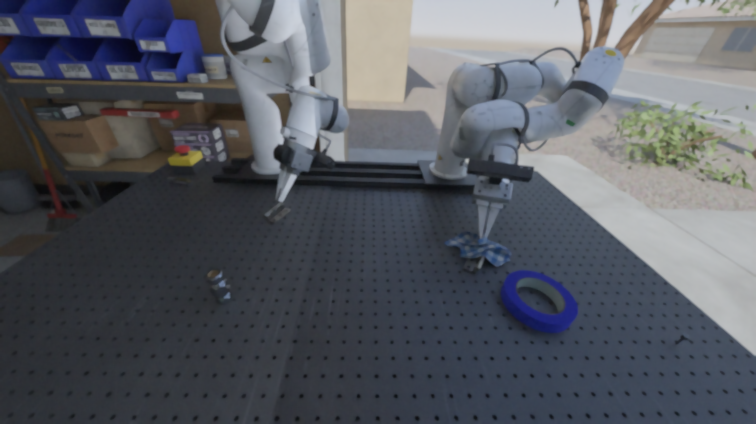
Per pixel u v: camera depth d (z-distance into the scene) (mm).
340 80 1465
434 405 343
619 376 380
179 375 366
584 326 447
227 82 1297
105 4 1210
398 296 484
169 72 1208
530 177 508
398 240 614
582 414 340
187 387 347
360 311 455
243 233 613
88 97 1244
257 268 526
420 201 762
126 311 435
